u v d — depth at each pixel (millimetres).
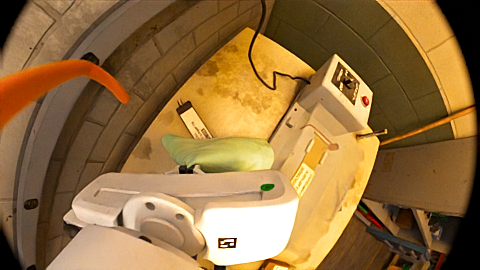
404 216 651
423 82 238
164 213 74
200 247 82
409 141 479
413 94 318
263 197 94
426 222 293
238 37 446
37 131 83
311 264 343
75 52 102
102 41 119
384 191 560
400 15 161
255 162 260
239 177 125
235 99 408
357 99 261
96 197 79
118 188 99
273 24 647
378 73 431
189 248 82
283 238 77
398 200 424
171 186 110
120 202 80
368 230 1177
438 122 222
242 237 71
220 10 314
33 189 85
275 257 345
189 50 356
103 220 64
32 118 78
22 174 68
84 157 225
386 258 1140
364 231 1224
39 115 86
